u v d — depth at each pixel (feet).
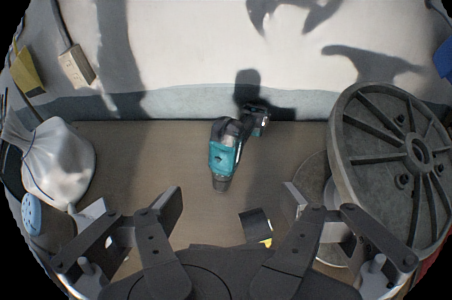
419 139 0.520
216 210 1.159
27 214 0.358
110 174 1.341
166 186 1.282
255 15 0.943
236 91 1.448
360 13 0.813
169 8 0.903
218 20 0.979
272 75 1.300
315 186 1.159
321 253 0.853
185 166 1.395
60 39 0.926
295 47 1.095
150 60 1.214
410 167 0.476
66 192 1.004
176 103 1.587
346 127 0.650
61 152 0.961
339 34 0.968
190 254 0.173
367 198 0.455
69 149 1.071
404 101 0.750
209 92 1.469
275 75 1.298
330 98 1.436
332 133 0.582
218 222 1.103
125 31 1.001
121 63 1.220
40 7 0.546
